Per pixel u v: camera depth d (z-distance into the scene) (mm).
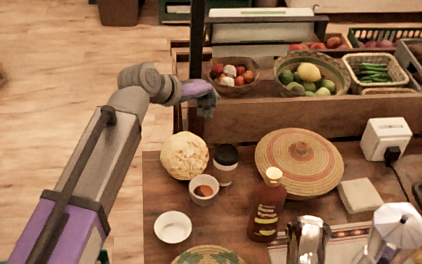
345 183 1224
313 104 1303
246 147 1331
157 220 1108
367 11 3301
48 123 2511
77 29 3151
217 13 1214
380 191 1247
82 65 2879
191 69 1226
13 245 1988
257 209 1036
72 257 656
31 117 2536
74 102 2640
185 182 1229
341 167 1191
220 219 1154
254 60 1606
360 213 1192
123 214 2131
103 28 3177
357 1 3235
